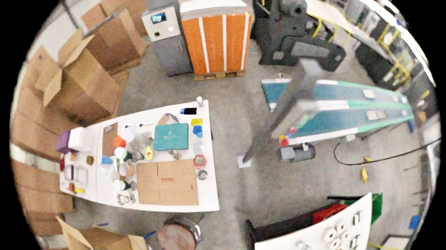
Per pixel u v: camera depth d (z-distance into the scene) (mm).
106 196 807
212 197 837
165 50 1537
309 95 315
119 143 848
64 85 795
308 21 1244
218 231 1413
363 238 592
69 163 880
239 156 1695
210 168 896
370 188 1429
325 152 1690
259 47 2369
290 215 1447
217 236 1391
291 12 996
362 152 1658
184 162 901
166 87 2060
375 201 951
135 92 2065
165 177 869
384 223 1060
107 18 1139
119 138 861
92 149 938
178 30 1285
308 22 1253
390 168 1482
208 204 822
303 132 933
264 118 1858
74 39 660
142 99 2006
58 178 1077
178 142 895
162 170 884
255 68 2158
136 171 885
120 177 774
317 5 1069
